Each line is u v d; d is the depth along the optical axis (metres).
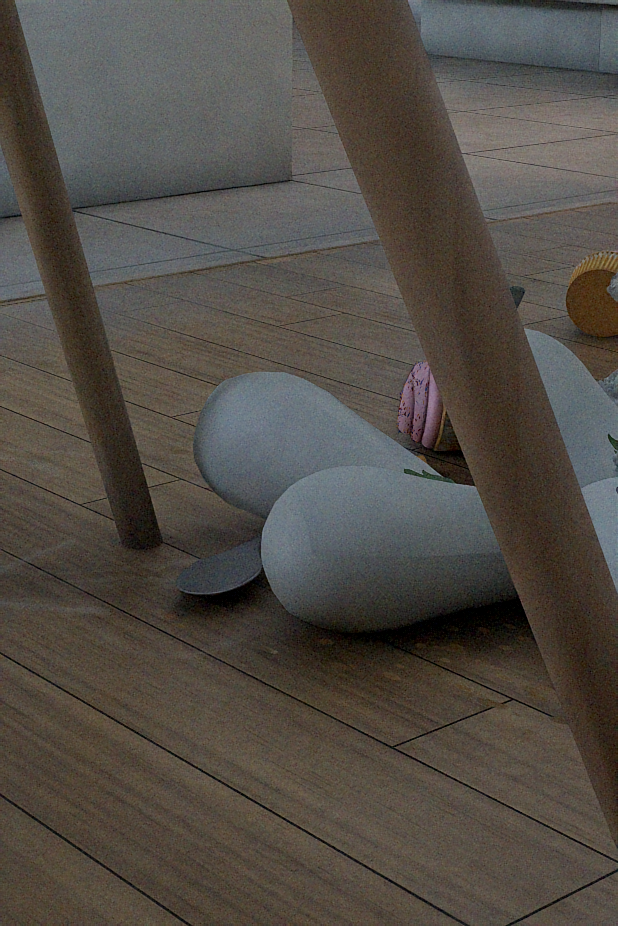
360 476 0.820
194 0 1.934
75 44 1.852
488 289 0.467
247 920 0.613
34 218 0.910
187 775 0.711
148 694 0.780
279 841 0.663
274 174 2.060
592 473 0.956
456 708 0.769
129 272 1.600
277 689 0.786
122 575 0.912
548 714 0.764
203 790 0.699
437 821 0.677
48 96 1.846
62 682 0.792
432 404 1.080
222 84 1.983
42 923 0.610
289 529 0.810
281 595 0.823
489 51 3.418
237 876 0.639
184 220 1.840
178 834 0.667
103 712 0.764
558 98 2.851
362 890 0.631
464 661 0.815
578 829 0.672
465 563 0.827
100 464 0.941
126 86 1.904
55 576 0.910
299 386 0.942
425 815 0.681
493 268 0.468
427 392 1.083
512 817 0.680
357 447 0.912
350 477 0.819
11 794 0.695
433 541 0.815
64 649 0.825
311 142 2.374
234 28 1.976
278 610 0.870
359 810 0.685
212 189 2.008
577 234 1.779
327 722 0.756
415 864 0.648
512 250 1.702
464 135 2.444
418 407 1.085
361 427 0.925
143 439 1.130
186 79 1.951
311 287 1.546
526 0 3.325
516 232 1.787
